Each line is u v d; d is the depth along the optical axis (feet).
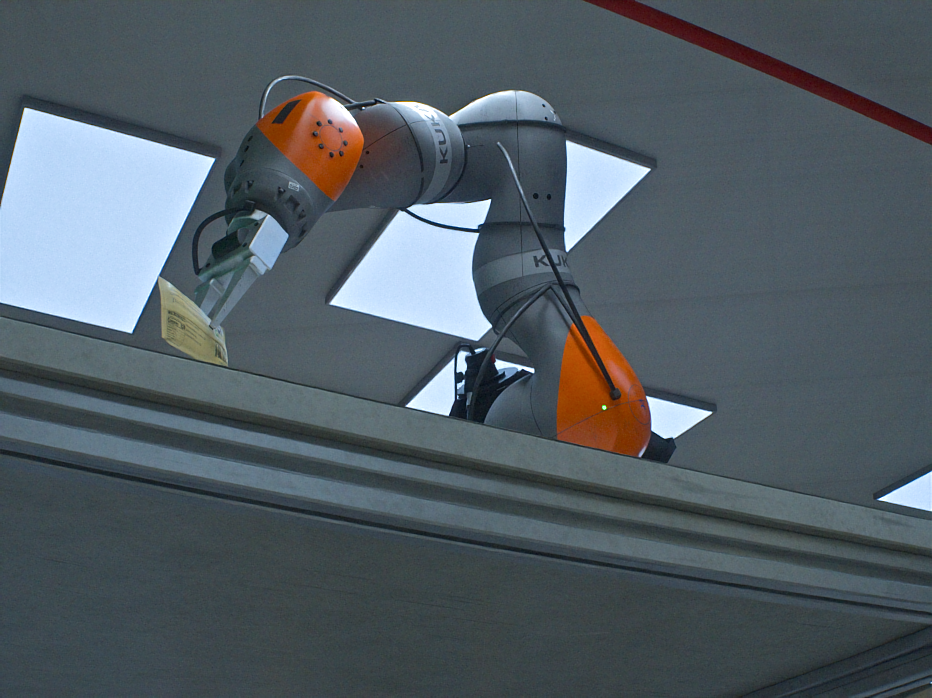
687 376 16.254
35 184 12.284
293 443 2.299
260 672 4.005
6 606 3.417
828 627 3.527
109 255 13.487
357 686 4.155
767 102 11.338
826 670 3.931
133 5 10.198
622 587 3.151
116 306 14.474
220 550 2.920
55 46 10.619
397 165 4.909
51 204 12.604
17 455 2.121
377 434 2.354
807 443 18.162
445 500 2.433
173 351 15.700
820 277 14.056
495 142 5.399
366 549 2.897
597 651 3.721
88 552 2.960
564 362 5.141
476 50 10.771
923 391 16.643
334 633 3.555
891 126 10.737
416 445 2.384
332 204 4.628
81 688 4.338
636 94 11.279
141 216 12.823
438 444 2.408
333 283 14.237
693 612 3.359
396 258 13.560
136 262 13.619
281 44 10.685
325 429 2.310
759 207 12.846
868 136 11.743
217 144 11.940
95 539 2.873
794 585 2.721
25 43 10.565
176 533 2.821
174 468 2.165
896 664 3.681
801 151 11.985
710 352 15.667
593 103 11.402
